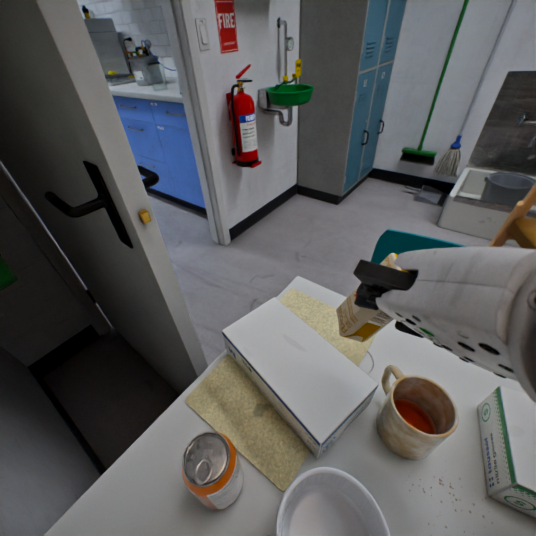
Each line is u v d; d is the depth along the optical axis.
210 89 1.513
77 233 0.785
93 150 0.389
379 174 2.743
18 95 0.469
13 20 0.333
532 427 0.357
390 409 0.372
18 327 1.208
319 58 1.895
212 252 2.049
